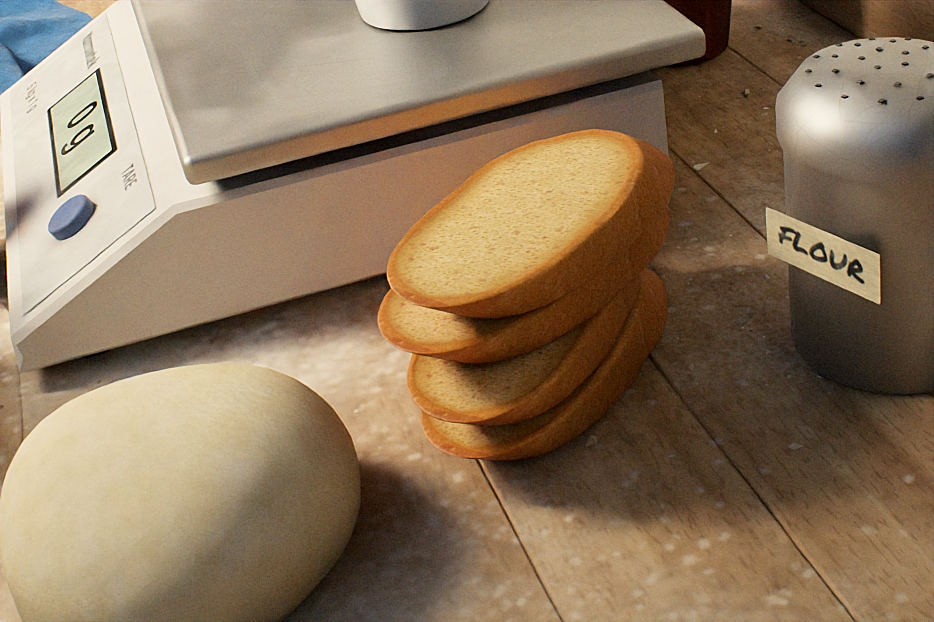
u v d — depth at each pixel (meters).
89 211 0.626
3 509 0.473
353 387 0.570
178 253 0.593
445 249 0.497
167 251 0.592
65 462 0.464
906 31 0.747
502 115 0.622
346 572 0.477
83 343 0.595
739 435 0.513
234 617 0.439
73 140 0.703
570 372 0.500
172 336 0.619
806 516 0.472
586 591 0.455
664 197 0.545
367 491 0.512
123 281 0.591
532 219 0.509
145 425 0.467
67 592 0.436
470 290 0.473
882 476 0.484
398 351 0.586
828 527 0.466
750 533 0.468
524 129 0.619
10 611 0.482
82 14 0.993
